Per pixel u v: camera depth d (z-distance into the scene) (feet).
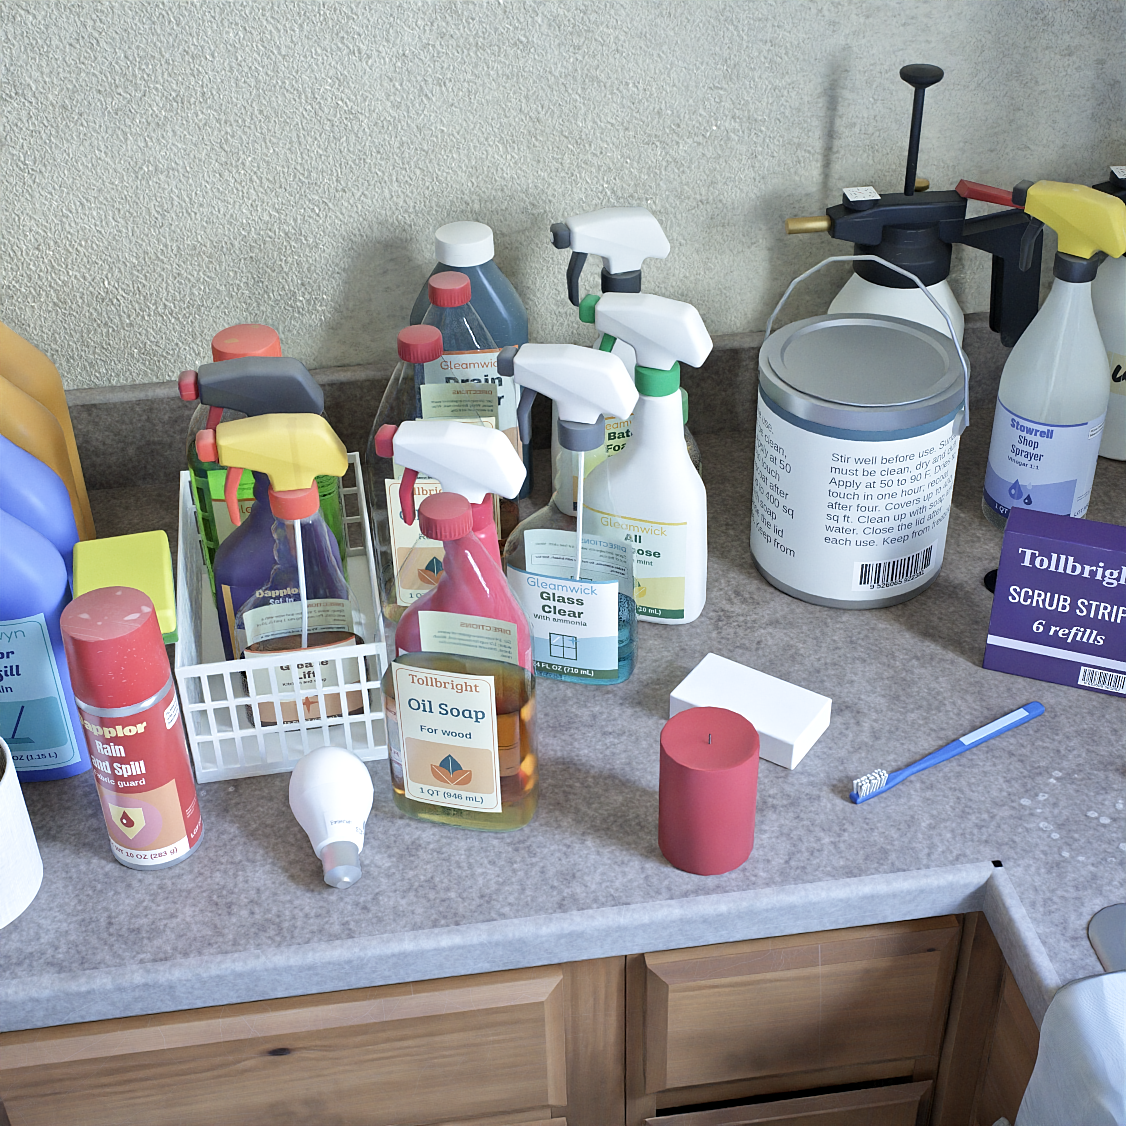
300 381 3.879
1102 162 5.031
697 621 4.493
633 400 3.835
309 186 4.718
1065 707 4.168
